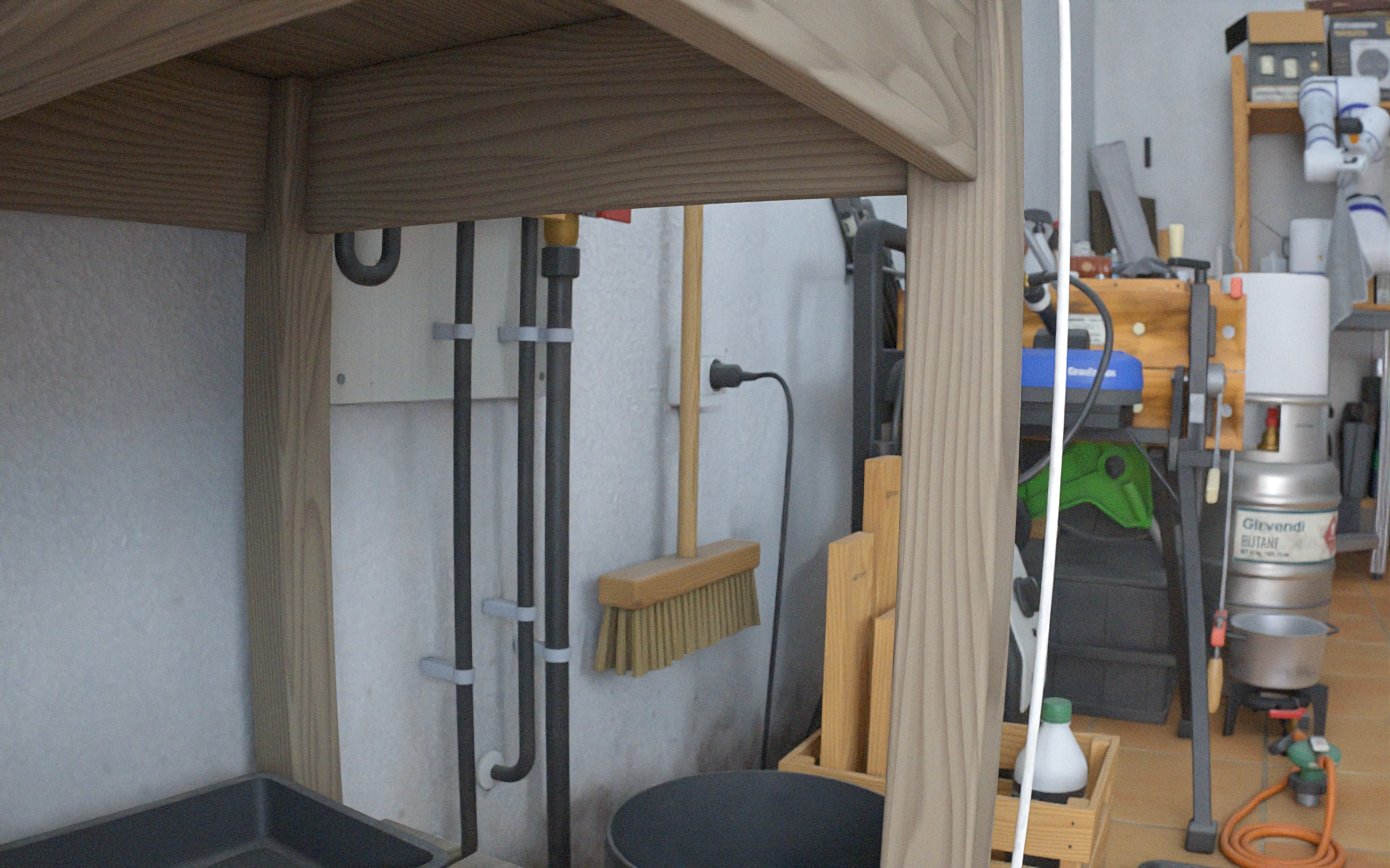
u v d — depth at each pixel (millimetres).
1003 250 479
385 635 922
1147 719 1866
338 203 708
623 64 592
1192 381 1607
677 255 1336
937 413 495
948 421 493
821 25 316
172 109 643
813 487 1747
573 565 1170
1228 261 4061
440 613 984
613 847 879
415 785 957
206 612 751
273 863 650
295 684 733
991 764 513
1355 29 3379
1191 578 1481
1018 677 1397
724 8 262
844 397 1846
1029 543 2294
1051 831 998
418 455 954
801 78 314
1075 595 1936
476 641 1032
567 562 1052
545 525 1049
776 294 1591
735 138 560
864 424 1466
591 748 1210
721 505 1471
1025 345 1801
